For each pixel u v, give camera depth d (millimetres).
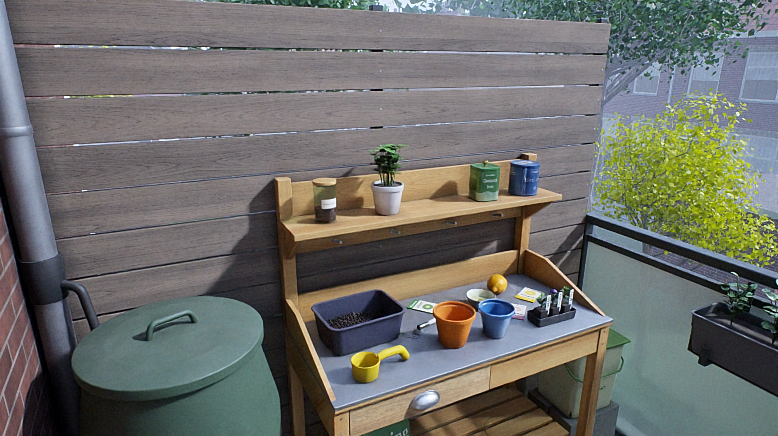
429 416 2127
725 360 1632
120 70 1308
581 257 2366
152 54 1332
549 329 1694
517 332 1674
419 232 1852
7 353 1095
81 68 1269
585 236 2331
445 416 2128
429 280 1929
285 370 1790
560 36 1946
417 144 1783
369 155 1708
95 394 1073
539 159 2072
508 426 2071
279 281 1690
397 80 1679
